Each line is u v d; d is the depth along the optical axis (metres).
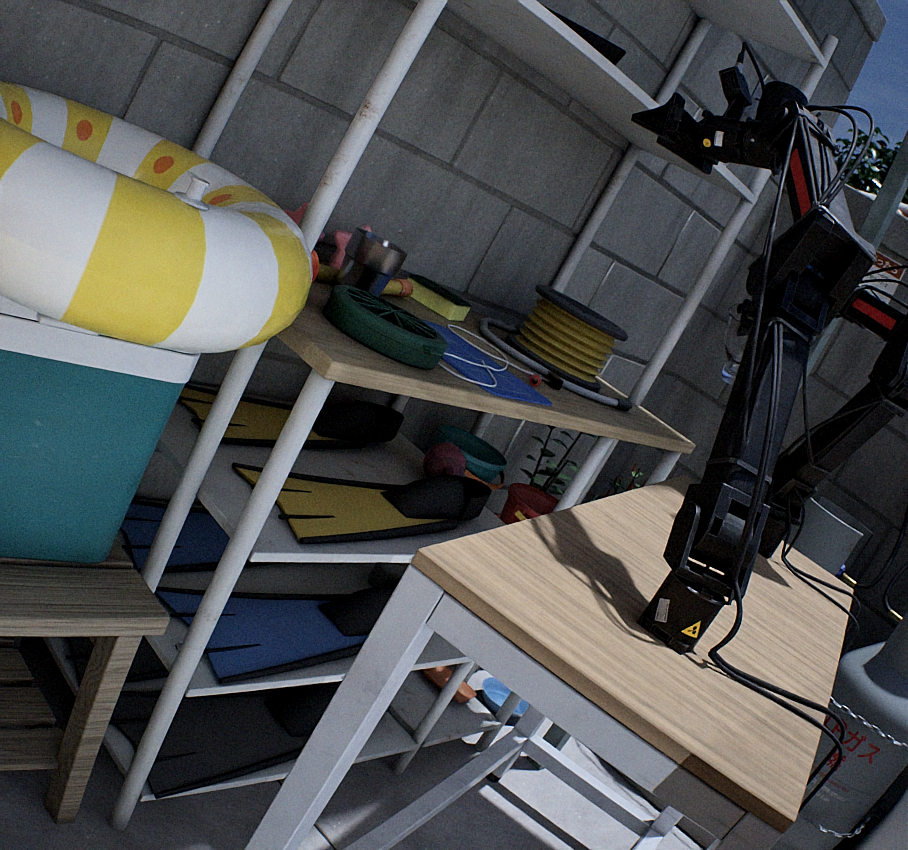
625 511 1.182
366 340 1.057
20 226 0.612
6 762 0.997
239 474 1.194
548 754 1.707
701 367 2.462
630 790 1.977
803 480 1.333
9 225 0.610
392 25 1.281
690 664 0.803
